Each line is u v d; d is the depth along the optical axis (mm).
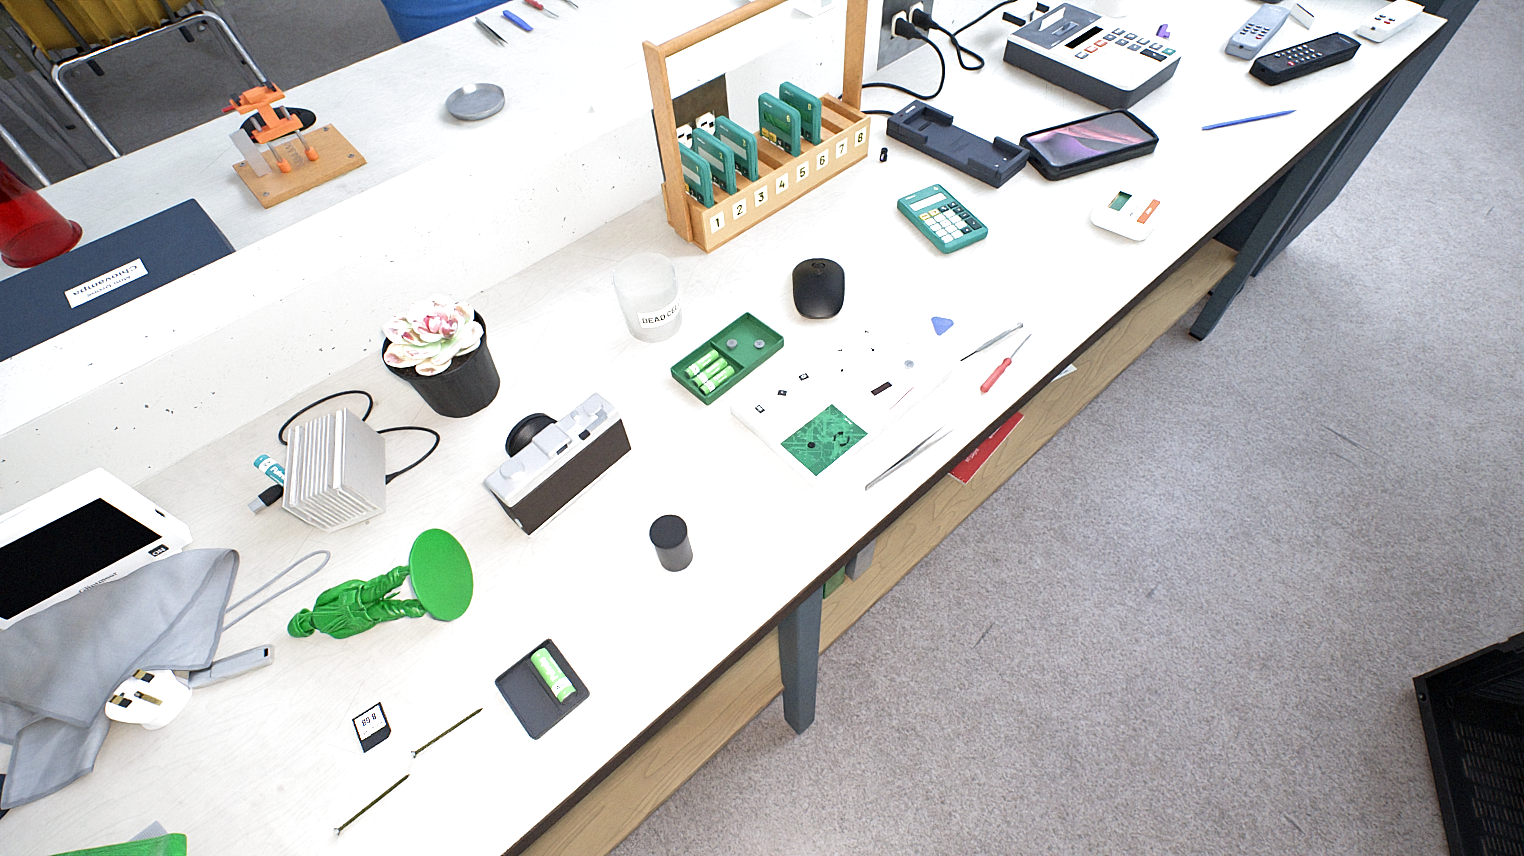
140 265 845
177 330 706
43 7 1825
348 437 693
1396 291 1861
